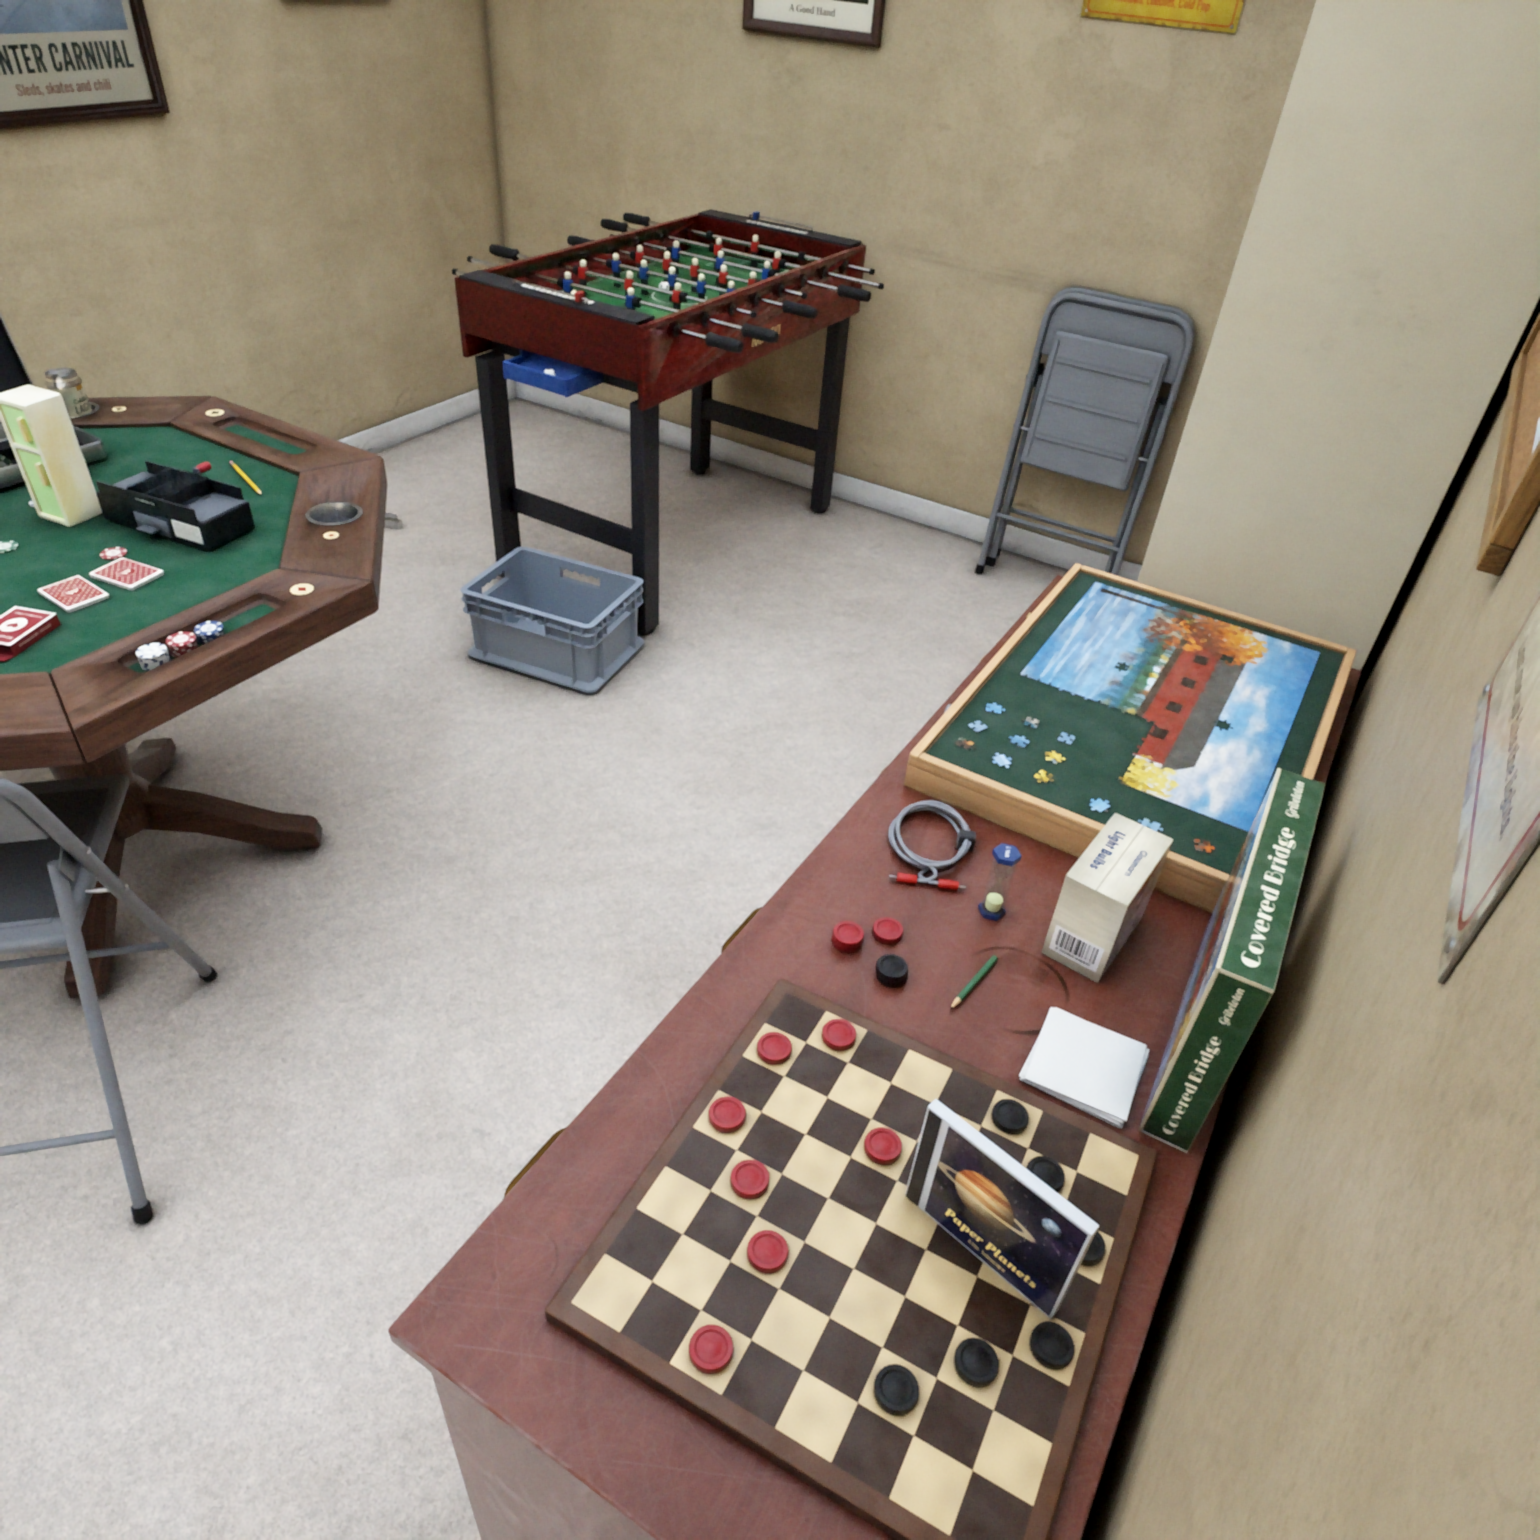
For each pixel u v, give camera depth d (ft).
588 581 10.973
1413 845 2.311
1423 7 4.093
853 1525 2.368
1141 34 9.121
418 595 10.533
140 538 6.008
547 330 8.849
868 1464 2.416
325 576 5.756
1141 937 3.825
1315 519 5.206
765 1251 2.758
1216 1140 3.555
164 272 10.195
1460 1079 1.331
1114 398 10.352
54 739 4.623
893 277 11.278
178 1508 4.571
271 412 11.707
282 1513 4.583
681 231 11.358
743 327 8.825
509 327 9.040
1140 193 9.721
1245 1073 3.550
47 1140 5.275
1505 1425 0.855
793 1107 3.124
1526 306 4.385
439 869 7.632
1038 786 4.223
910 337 11.512
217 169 10.264
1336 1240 1.579
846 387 12.196
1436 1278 1.131
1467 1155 1.195
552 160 12.677
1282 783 3.384
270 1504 4.605
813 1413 2.490
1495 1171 1.096
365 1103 6.139
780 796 8.515
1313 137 4.465
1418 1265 1.200
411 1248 5.507
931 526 12.481
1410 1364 1.101
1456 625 3.112
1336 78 4.331
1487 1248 1.035
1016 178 10.188
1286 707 4.775
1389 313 4.636
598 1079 6.368
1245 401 5.103
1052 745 4.443
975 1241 2.781
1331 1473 1.192
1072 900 3.531
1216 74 8.994
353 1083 6.235
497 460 10.043
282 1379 4.989
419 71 11.721
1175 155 9.435
